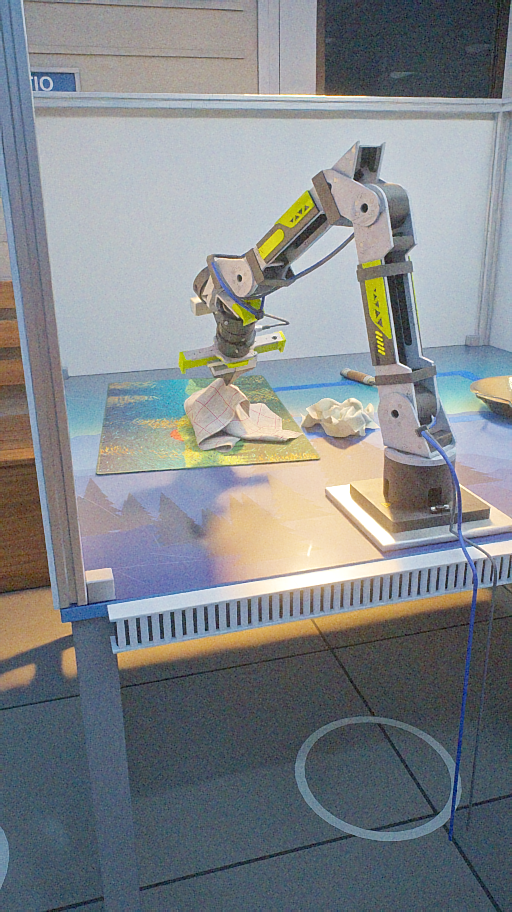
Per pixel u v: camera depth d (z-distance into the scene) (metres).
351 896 1.239
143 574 0.850
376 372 0.955
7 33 0.605
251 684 1.776
